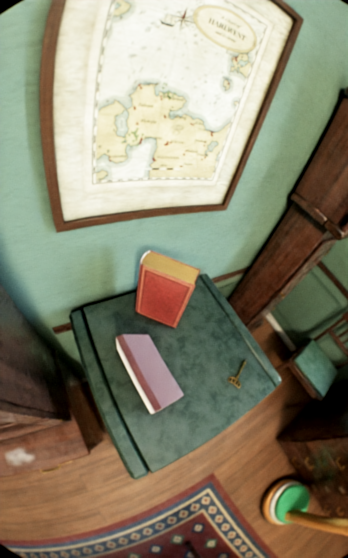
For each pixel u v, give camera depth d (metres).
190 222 0.640
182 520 0.821
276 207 0.827
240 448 1.265
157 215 0.523
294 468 1.166
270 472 1.140
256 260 1.105
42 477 0.801
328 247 0.892
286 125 0.479
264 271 1.074
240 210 0.719
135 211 0.483
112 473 0.979
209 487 1.025
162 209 0.517
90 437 0.718
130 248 0.596
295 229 0.846
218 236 0.782
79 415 0.733
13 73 0.144
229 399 0.559
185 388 0.557
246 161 0.512
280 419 1.471
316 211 0.680
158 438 0.446
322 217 0.665
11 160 0.252
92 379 0.507
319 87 0.385
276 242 0.958
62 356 0.898
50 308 0.601
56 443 0.519
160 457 0.413
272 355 1.904
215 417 0.515
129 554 0.548
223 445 1.267
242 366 0.636
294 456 1.108
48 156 0.275
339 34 0.209
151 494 0.933
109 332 0.614
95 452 1.049
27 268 0.443
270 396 1.608
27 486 0.708
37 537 0.430
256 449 1.271
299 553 0.522
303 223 0.802
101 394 0.488
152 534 0.709
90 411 1.040
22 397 0.312
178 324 0.695
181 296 0.549
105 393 0.492
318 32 0.215
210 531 0.770
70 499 0.761
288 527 0.766
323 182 0.623
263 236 0.983
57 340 0.766
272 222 0.916
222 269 1.035
